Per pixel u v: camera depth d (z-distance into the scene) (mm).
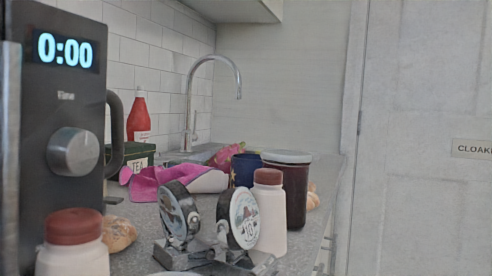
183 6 1356
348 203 1530
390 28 1454
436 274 1460
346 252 1546
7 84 218
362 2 1468
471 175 1392
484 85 1363
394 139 1471
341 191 1532
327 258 1521
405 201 1482
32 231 293
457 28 1392
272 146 1634
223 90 1695
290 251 491
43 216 303
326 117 1552
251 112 1657
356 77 1491
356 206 1532
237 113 1679
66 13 309
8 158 222
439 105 1425
